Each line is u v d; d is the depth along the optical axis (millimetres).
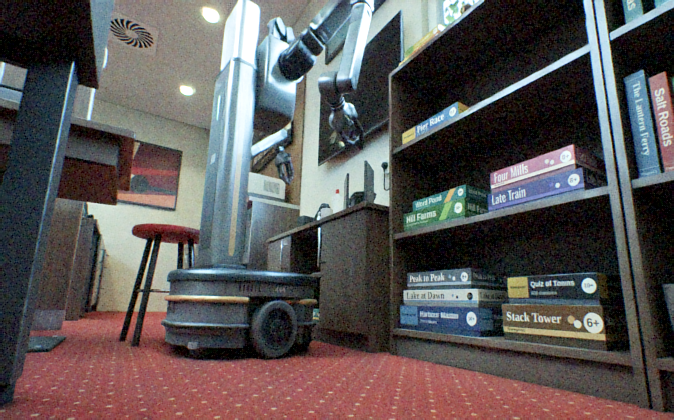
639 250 729
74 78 756
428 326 1225
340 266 1595
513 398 741
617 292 880
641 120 784
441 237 1348
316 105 2988
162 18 3668
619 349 820
